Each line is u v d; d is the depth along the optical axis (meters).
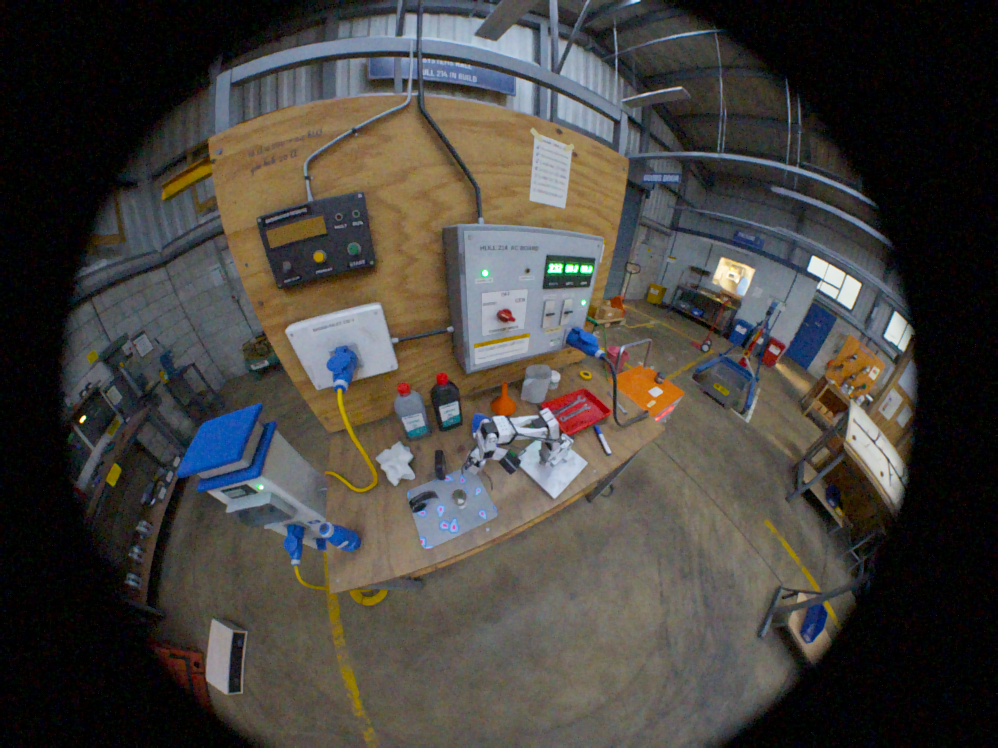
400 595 0.871
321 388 0.558
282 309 0.423
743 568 0.712
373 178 0.350
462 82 1.432
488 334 0.604
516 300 0.572
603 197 0.591
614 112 0.389
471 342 0.596
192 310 1.557
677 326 4.201
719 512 1.086
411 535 0.488
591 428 0.782
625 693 0.399
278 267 0.342
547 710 0.406
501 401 0.833
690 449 1.584
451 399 0.686
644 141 2.682
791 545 0.634
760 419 1.792
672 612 0.682
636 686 0.414
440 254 0.535
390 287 0.532
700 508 1.150
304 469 0.638
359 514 0.516
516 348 0.683
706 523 1.052
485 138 0.373
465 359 0.629
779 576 0.523
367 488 0.561
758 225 2.108
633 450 0.693
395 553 0.447
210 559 0.661
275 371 2.568
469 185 0.445
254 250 0.310
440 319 0.658
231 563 0.719
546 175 0.487
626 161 0.514
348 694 0.387
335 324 0.479
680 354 3.057
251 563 0.780
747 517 0.980
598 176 0.532
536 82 0.303
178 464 0.961
